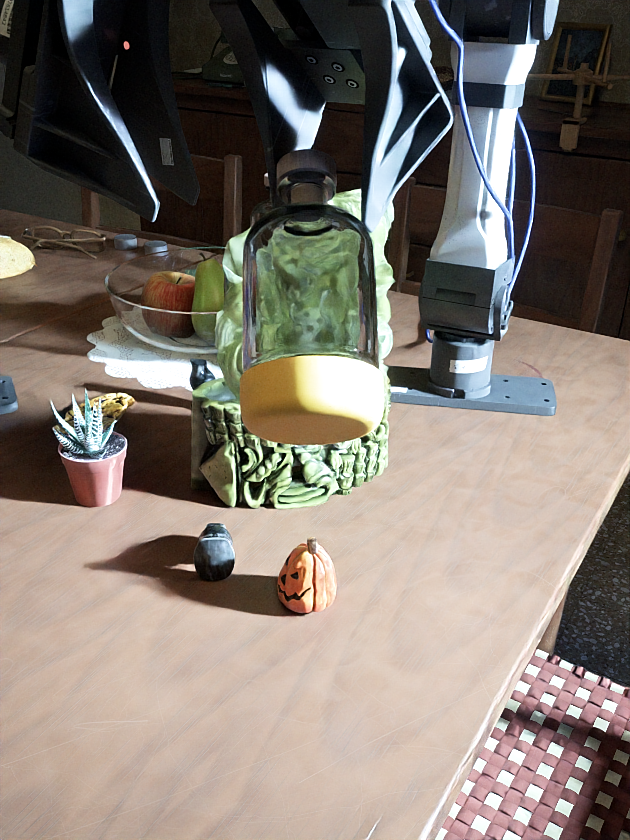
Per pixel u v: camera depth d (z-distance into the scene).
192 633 0.569
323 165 0.466
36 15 0.444
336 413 0.411
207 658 0.549
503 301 0.816
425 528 0.681
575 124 1.937
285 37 2.528
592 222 1.271
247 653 0.553
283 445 0.682
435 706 0.516
